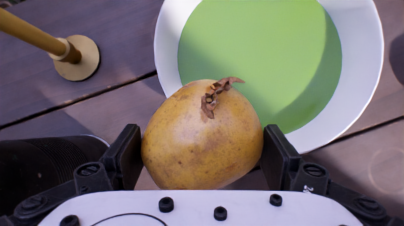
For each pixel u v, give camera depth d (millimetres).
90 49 340
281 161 111
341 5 269
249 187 325
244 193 77
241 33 290
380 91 328
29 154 196
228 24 291
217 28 291
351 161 323
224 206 70
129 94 342
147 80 342
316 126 263
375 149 323
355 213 88
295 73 283
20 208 86
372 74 241
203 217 65
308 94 281
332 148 325
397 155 321
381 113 326
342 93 267
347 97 258
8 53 353
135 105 340
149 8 350
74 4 355
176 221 64
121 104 341
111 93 343
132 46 347
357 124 326
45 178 195
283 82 283
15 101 347
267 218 65
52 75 348
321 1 285
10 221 84
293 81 283
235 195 76
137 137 136
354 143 324
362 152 323
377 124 328
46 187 193
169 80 259
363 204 88
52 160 214
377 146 323
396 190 318
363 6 249
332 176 322
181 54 291
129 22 350
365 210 86
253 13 291
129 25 350
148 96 340
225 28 291
